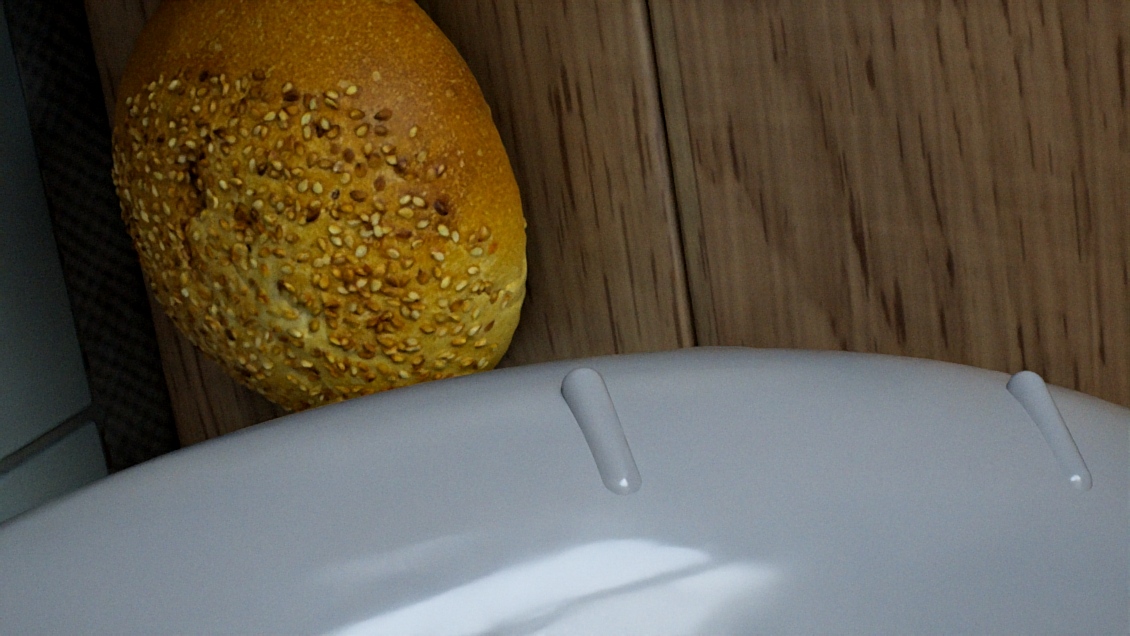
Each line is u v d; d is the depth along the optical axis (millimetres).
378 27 465
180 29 478
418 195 464
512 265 475
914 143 434
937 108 428
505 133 482
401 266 466
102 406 579
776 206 454
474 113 468
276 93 464
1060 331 432
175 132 474
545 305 492
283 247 468
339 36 464
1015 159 424
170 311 495
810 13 435
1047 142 419
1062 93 414
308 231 465
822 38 436
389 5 468
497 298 476
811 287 457
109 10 527
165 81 477
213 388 553
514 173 484
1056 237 425
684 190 464
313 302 470
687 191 464
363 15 466
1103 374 430
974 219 433
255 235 471
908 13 425
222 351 490
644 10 455
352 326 471
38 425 556
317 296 469
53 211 553
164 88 477
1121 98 409
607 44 461
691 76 453
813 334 460
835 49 435
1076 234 423
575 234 482
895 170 438
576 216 480
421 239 465
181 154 475
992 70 420
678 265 472
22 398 552
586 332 489
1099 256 422
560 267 487
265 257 470
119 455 585
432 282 468
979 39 419
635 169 468
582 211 479
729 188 458
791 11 437
